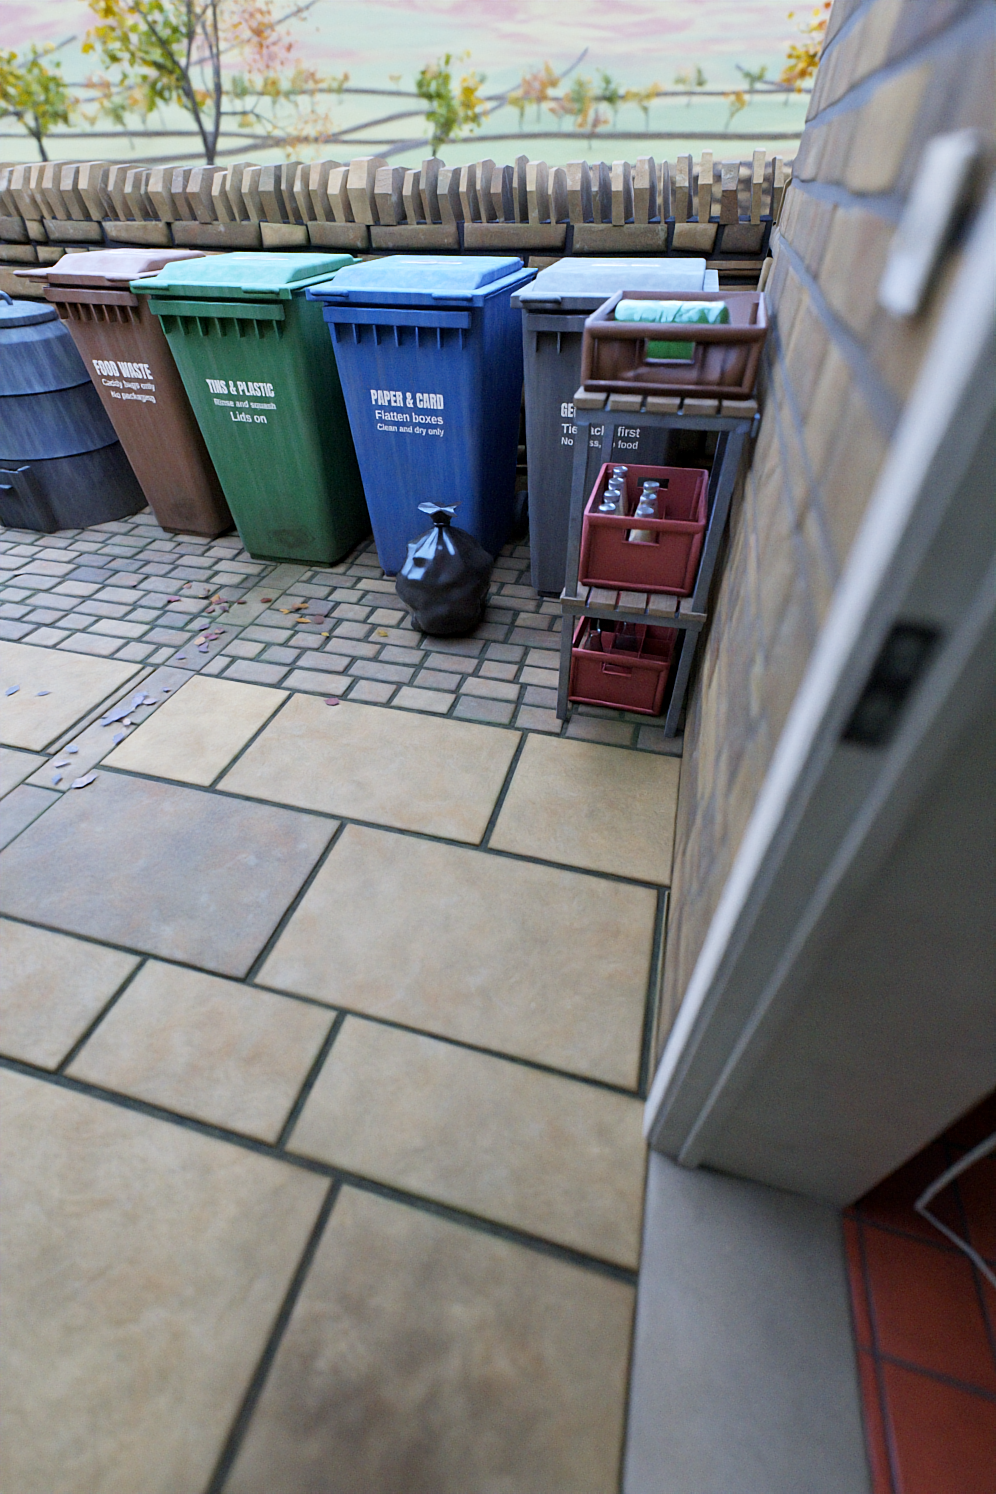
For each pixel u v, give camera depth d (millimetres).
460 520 2430
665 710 2009
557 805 1708
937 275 440
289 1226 1031
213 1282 982
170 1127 1140
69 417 2933
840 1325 939
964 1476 836
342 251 2713
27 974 1362
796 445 869
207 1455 855
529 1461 845
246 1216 1041
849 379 637
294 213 2688
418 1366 911
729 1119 952
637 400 1363
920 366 438
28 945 1414
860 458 543
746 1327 937
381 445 2322
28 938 1427
